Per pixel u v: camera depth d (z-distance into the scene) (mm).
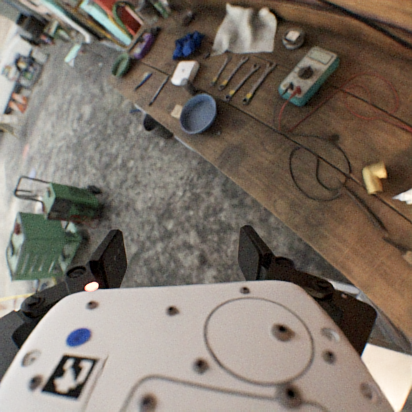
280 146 571
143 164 2149
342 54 501
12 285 4280
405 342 431
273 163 577
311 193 516
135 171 2201
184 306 62
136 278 2008
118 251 120
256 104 623
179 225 1812
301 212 524
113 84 1083
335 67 498
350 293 1114
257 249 112
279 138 575
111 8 1083
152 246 1944
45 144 3893
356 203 454
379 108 447
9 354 52
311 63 508
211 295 69
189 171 1828
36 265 2106
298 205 530
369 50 462
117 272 117
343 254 461
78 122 3147
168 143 1999
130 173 2240
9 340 57
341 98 497
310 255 1263
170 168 1946
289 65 580
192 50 760
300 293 70
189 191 1801
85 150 2863
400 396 355
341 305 81
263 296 68
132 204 2158
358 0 357
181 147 1910
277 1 547
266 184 580
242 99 651
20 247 1869
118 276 118
